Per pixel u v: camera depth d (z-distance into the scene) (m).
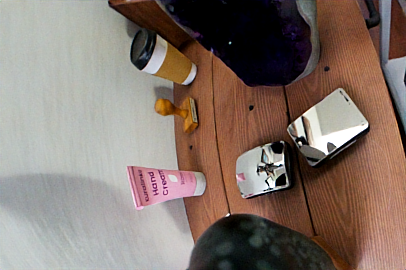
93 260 0.098
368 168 0.209
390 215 0.221
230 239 0.084
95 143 0.093
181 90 0.198
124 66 0.100
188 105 0.190
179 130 0.221
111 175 0.121
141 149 0.163
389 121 0.191
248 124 0.210
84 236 0.089
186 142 0.226
